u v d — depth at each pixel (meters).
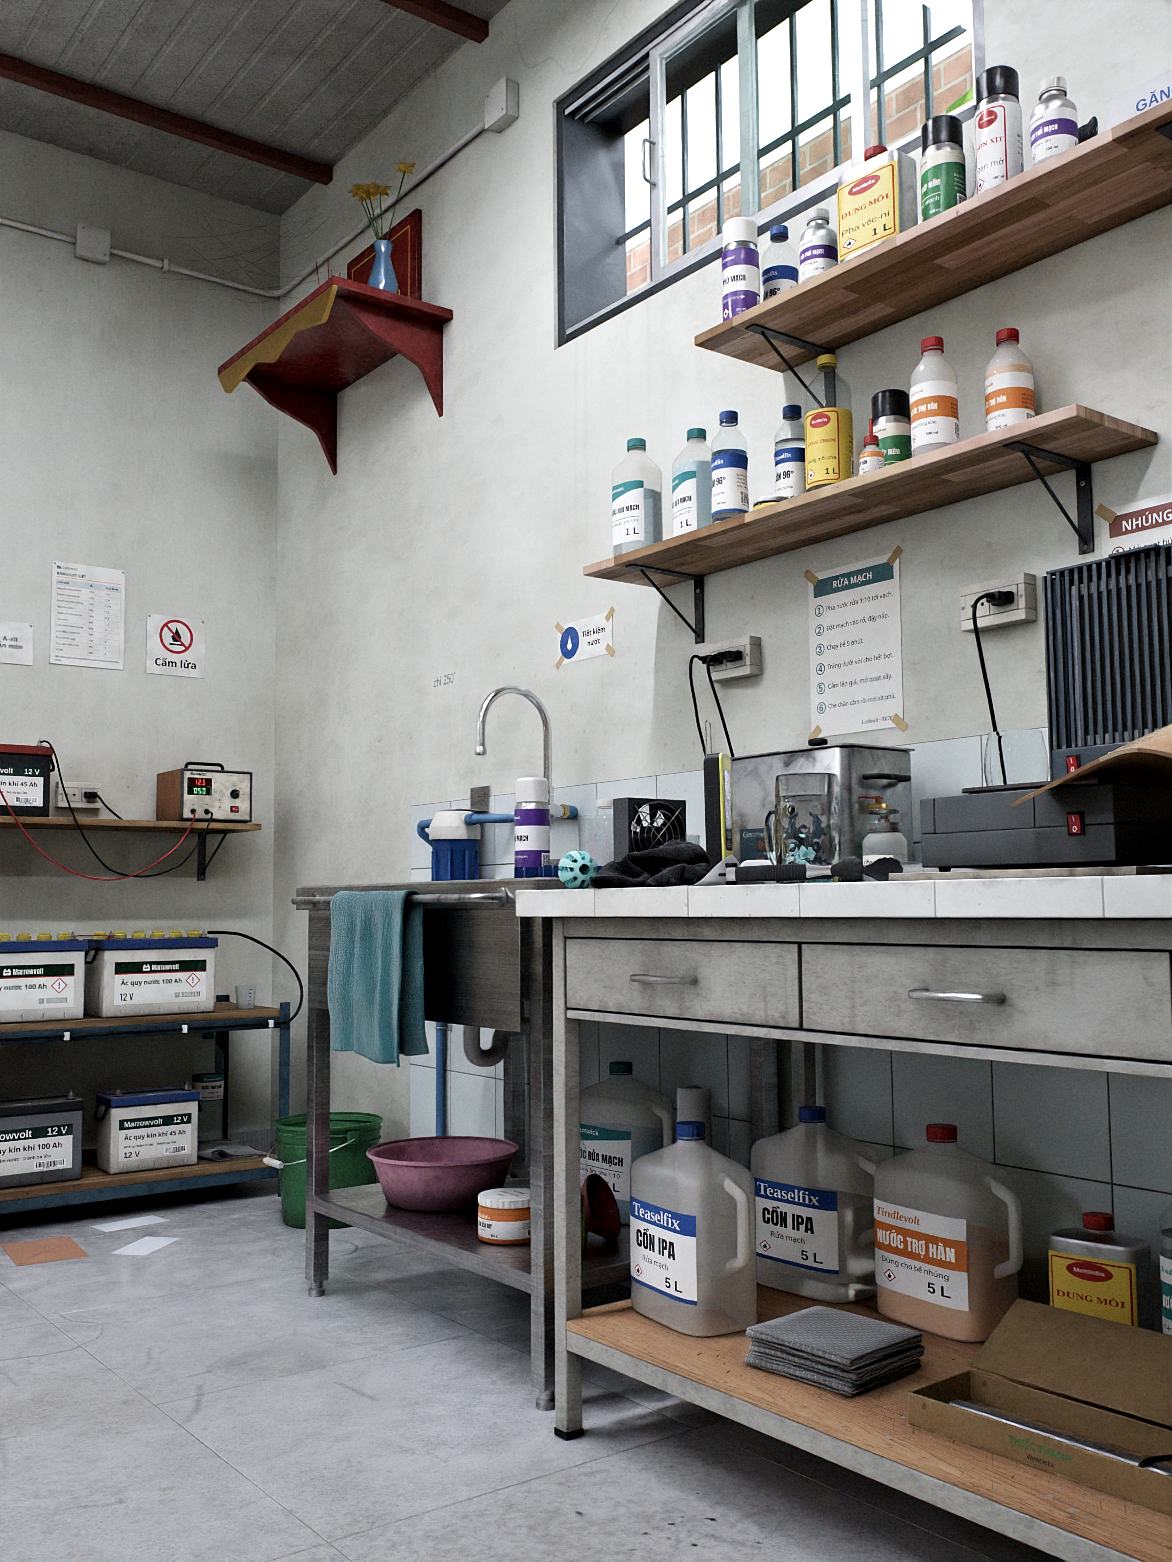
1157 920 1.320
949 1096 2.209
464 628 3.452
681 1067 2.726
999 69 1.998
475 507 3.436
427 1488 1.859
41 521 3.941
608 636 2.977
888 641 2.353
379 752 3.775
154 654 4.108
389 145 3.888
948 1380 1.666
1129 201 1.963
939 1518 1.756
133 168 4.168
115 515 4.071
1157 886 1.279
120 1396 2.220
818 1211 2.130
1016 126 1.993
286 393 3.981
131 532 4.096
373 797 3.791
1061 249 2.105
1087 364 2.071
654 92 2.968
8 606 3.870
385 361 3.836
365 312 3.465
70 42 3.566
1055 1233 1.867
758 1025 1.770
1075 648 1.694
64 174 4.053
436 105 3.684
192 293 4.266
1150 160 1.854
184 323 4.243
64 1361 2.394
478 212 3.488
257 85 3.753
